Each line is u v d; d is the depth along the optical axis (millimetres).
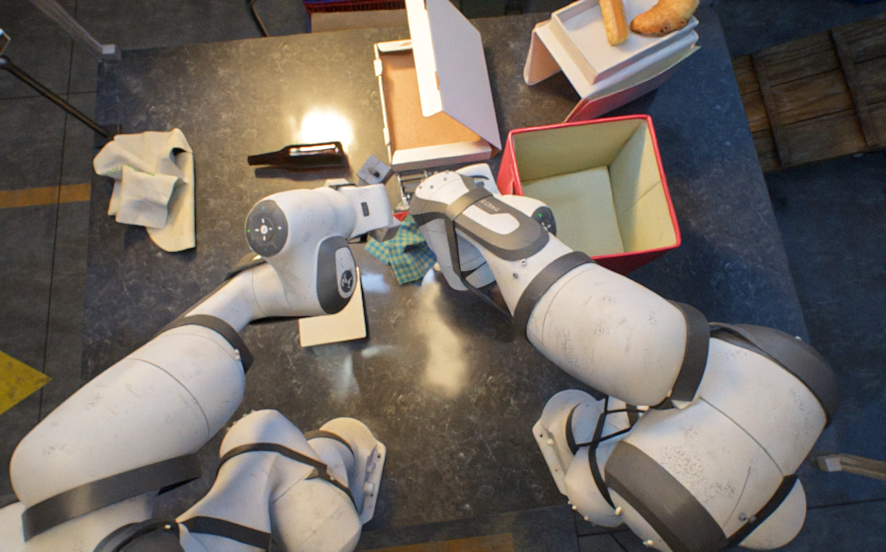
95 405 365
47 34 2175
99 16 2201
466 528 1740
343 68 1210
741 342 384
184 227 1080
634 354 362
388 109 1184
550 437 983
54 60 2145
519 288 467
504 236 486
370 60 1217
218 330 490
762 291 1097
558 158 1005
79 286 1916
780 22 2253
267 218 560
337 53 1220
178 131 1132
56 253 1945
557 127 873
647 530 356
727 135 1186
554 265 451
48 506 328
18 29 2178
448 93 958
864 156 2103
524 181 1109
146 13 2208
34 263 1934
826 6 2278
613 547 1732
